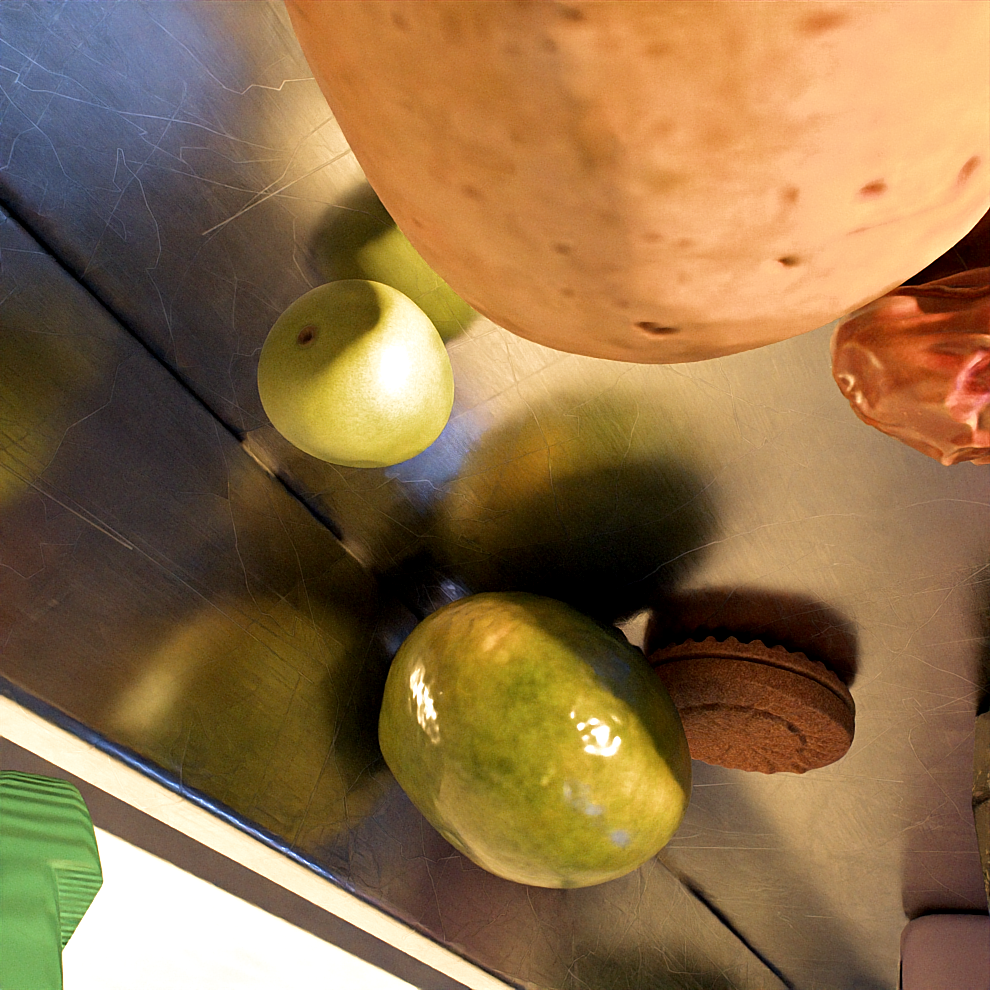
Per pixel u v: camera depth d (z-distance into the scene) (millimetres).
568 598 212
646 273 65
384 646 220
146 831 232
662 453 165
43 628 150
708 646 206
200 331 166
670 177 58
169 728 169
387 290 139
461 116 59
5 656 145
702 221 61
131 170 140
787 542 177
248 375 173
